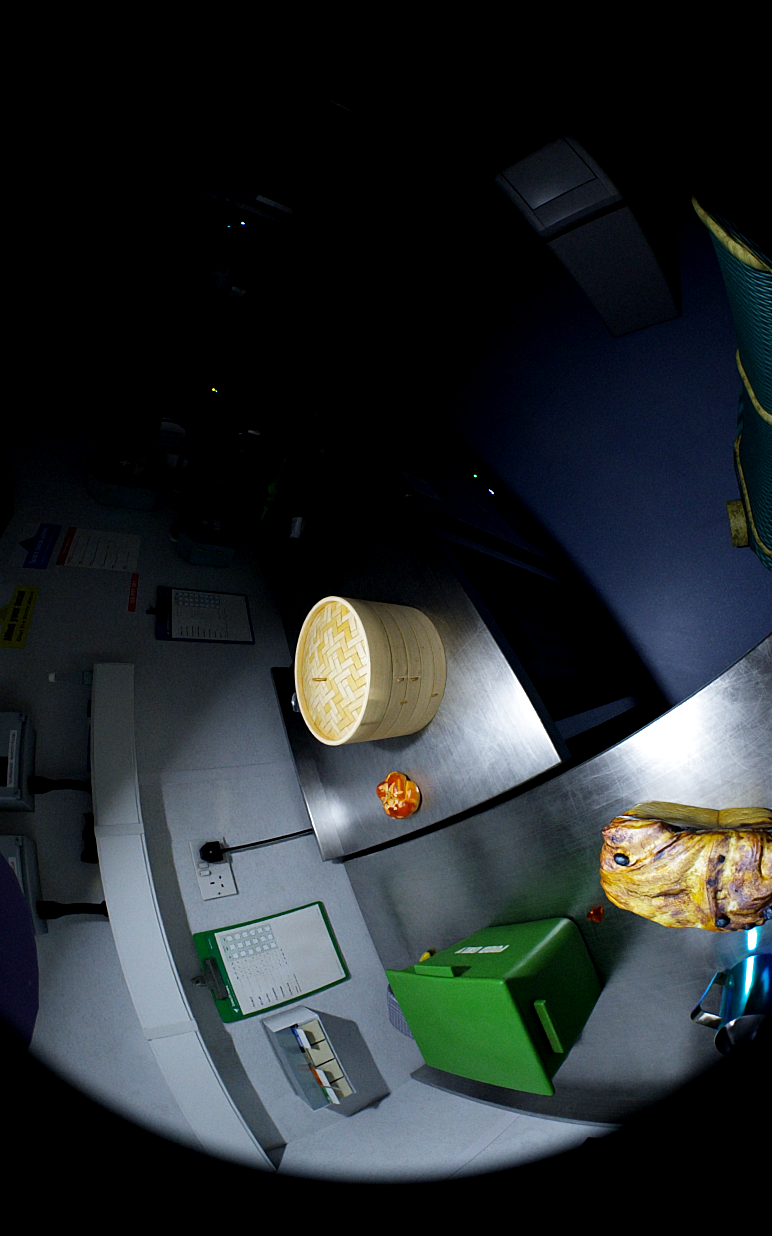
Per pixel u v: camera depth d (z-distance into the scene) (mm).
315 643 642
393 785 654
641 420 1026
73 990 335
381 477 849
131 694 762
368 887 780
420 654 590
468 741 575
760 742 249
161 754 803
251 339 3812
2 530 797
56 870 483
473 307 1672
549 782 465
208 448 1828
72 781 584
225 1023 458
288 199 1613
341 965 672
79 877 507
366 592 824
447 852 600
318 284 3984
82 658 809
